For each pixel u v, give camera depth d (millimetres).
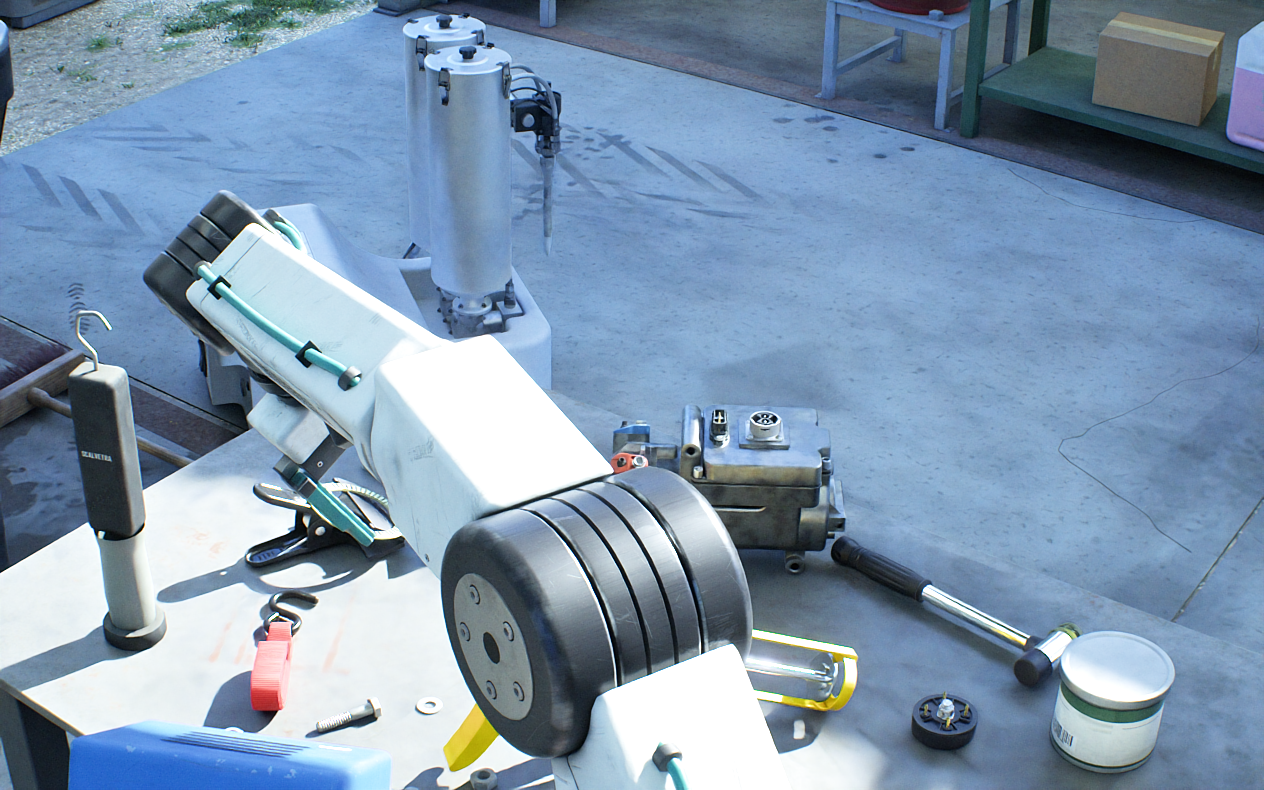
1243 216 4672
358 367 935
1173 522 3410
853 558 1773
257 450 1945
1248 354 4006
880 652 1677
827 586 1765
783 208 4596
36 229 4397
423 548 903
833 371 3880
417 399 882
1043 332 4063
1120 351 3998
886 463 3569
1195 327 4111
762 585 1764
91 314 1496
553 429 877
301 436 1209
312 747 671
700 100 5234
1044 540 3350
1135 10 6185
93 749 617
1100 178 4846
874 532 1847
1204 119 4833
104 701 1570
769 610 1729
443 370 900
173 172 4713
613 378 3827
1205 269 4381
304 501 1763
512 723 824
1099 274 4332
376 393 901
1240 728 1583
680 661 808
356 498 1809
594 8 5946
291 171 4727
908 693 1625
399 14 5846
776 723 1585
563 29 5752
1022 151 4988
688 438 1716
